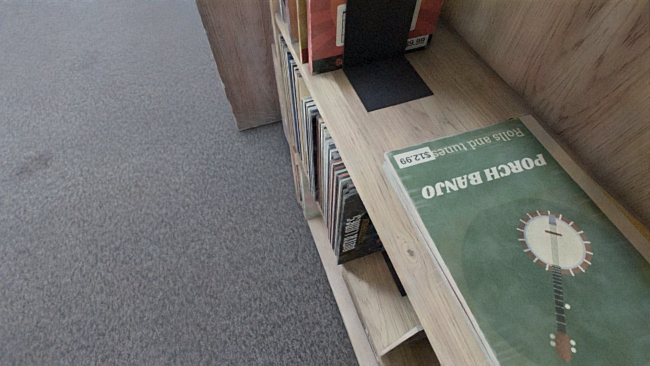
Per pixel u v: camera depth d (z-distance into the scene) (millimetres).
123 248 1234
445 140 447
